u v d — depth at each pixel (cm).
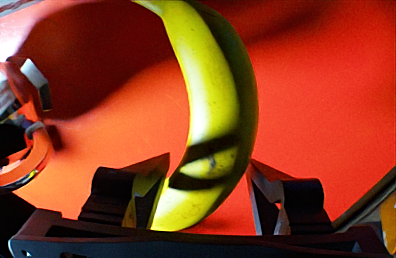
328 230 11.0
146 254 8.8
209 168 17.0
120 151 33.7
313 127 27.8
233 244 8.6
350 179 30.3
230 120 16.0
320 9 21.9
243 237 10.8
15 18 26.8
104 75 28.8
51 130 34.2
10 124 24.0
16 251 9.4
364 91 24.8
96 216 11.3
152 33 25.7
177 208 18.5
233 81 15.6
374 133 26.8
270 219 16.1
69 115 32.4
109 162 35.0
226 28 15.7
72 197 40.6
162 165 18.2
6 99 23.7
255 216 16.8
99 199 12.4
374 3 20.5
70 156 35.9
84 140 33.9
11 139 24.6
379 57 22.8
